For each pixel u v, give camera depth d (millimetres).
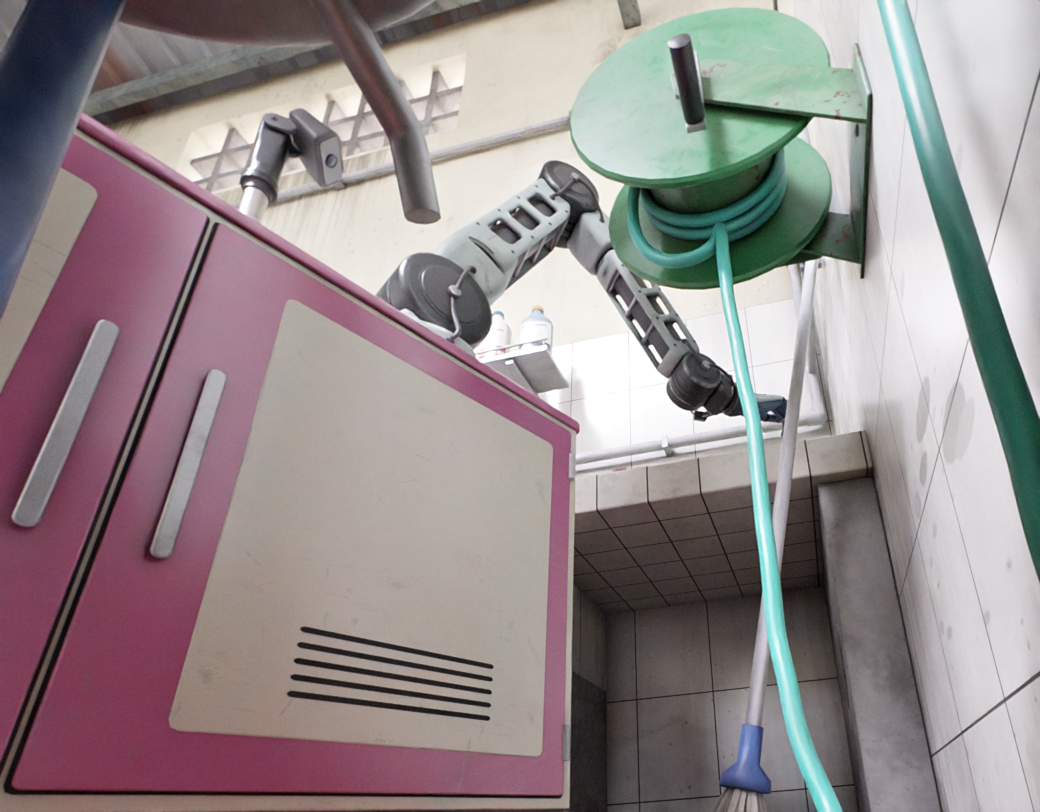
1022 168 345
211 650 375
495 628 551
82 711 323
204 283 436
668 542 1325
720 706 1558
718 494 1154
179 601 370
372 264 2563
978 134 402
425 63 3125
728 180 849
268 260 479
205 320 429
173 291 418
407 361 559
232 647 384
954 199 320
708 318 2071
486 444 606
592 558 1373
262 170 1010
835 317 1367
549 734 566
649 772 1529
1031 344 366
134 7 264
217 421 416
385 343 545
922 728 942
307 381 475
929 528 720
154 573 365
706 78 803
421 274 775
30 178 212
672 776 1514
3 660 306
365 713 438
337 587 448
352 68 282
